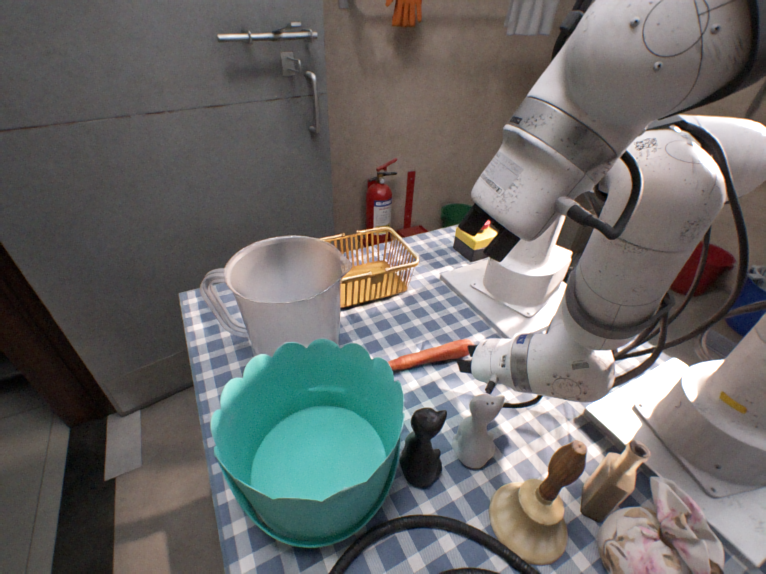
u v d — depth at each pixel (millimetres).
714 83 181
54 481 1214
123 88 917
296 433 486
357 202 2076
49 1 776
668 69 179
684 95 187
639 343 419
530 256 636
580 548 397
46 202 940
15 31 770
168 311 1287
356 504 355
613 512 385
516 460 470
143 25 880
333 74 1649
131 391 1358
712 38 170
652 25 174
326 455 465
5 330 1081
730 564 389
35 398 1454
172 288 1253
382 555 387
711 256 2080
